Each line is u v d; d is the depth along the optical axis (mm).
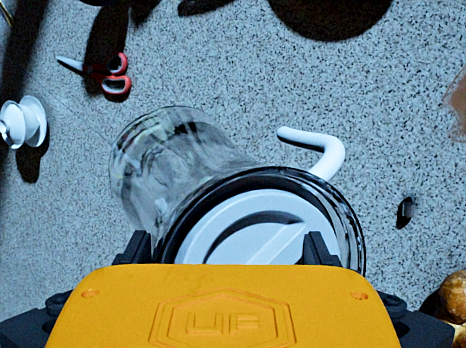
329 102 686
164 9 810
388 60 628
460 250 622
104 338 129
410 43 607
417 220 648
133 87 882
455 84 586
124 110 906
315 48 681
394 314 181
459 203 612
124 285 158
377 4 619
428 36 592
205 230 226
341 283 161
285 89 719
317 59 682
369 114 657
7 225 1224
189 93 816
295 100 714
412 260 662
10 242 1233
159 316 141
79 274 1086
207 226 226
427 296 659
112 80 894
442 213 627
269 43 718
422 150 627
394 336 134
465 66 574
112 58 887
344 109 676
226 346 126
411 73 615
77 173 1017
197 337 131
